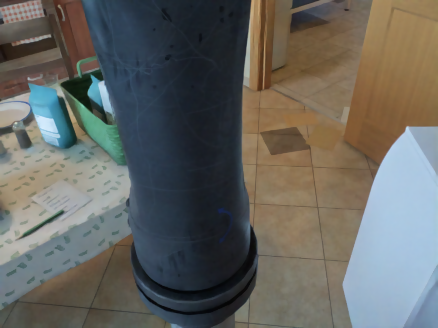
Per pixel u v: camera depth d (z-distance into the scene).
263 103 2.800
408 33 1.747
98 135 1.074
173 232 0.110
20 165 1.086
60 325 1.493
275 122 2.589
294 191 2.041
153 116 0.085
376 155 2.170
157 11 0.070
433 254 0.800
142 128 0.088
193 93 0.082
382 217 1.091
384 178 1.077
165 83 0.079
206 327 0.151
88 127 1.124
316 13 4.387
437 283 0.836
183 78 0.079
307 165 2.210
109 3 0.069
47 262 0.884
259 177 2.144
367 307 1.217
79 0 2.841
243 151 2.344
